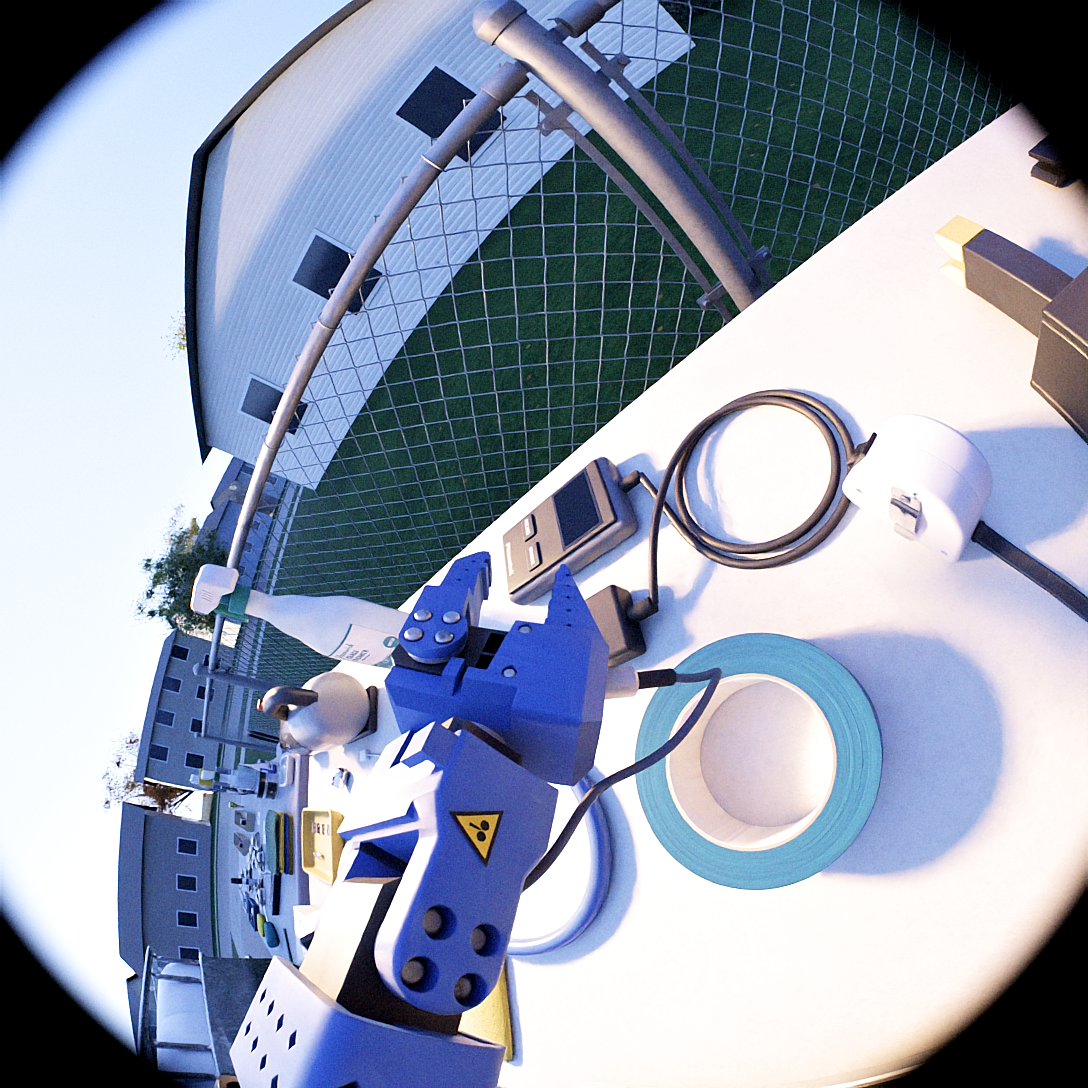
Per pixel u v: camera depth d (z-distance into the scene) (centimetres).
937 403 14.3
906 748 11.6
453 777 7.0
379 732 47.8
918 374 15.4
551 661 11.5
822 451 19.4
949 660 11.4
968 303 12.9
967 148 11.0
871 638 14.7
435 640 11.8
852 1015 6.5
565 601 15.8
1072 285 5.2
